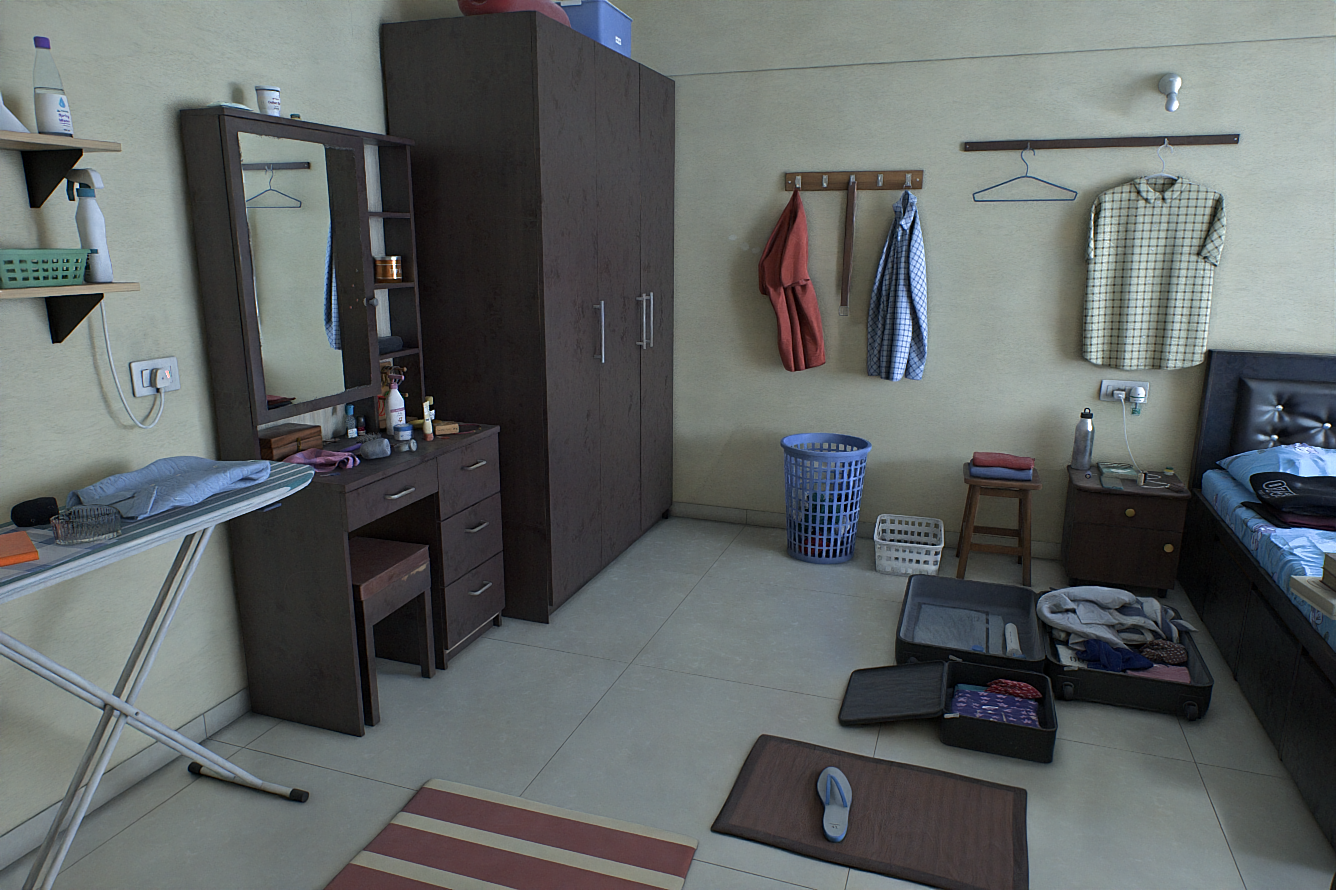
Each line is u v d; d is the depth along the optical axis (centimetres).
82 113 201.9
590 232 326.5
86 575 212.3
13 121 175.6
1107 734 254.3
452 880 194.3
